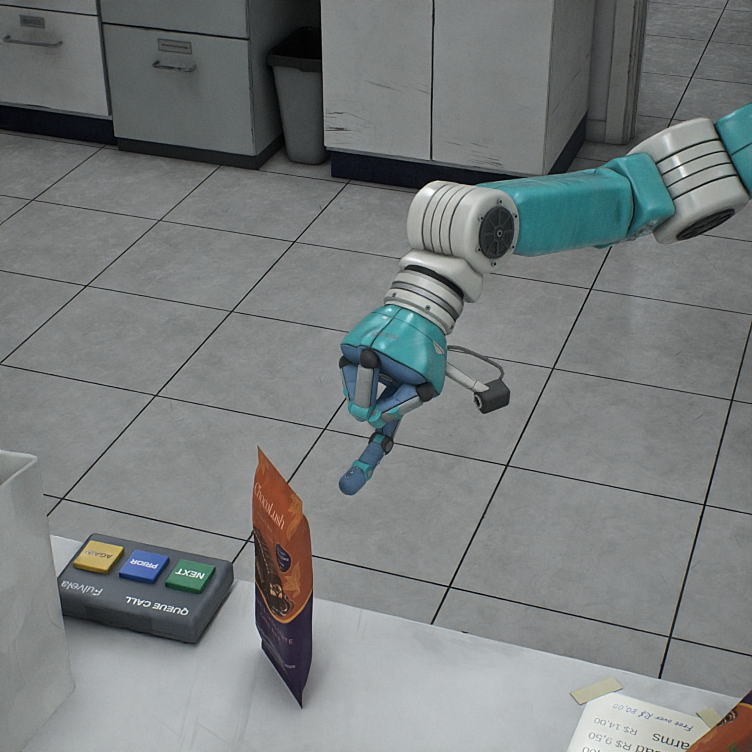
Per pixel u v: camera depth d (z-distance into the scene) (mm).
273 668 1119
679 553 2681
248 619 1168
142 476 2900
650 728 1062
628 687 1099
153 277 3643
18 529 988
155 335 3390
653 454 2959
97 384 3203
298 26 4326
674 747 1045
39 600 1032
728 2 5608
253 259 3727
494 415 3088
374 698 1090
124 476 2901
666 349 3324
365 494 2845
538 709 1080
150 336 3386
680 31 5305
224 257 3738
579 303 3516
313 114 4146
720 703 1084
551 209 1158
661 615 2533
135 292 3574
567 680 1106
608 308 3494
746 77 4881
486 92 3818
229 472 2911
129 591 1156
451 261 1093
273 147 4306
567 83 3985
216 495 2844
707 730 1060
